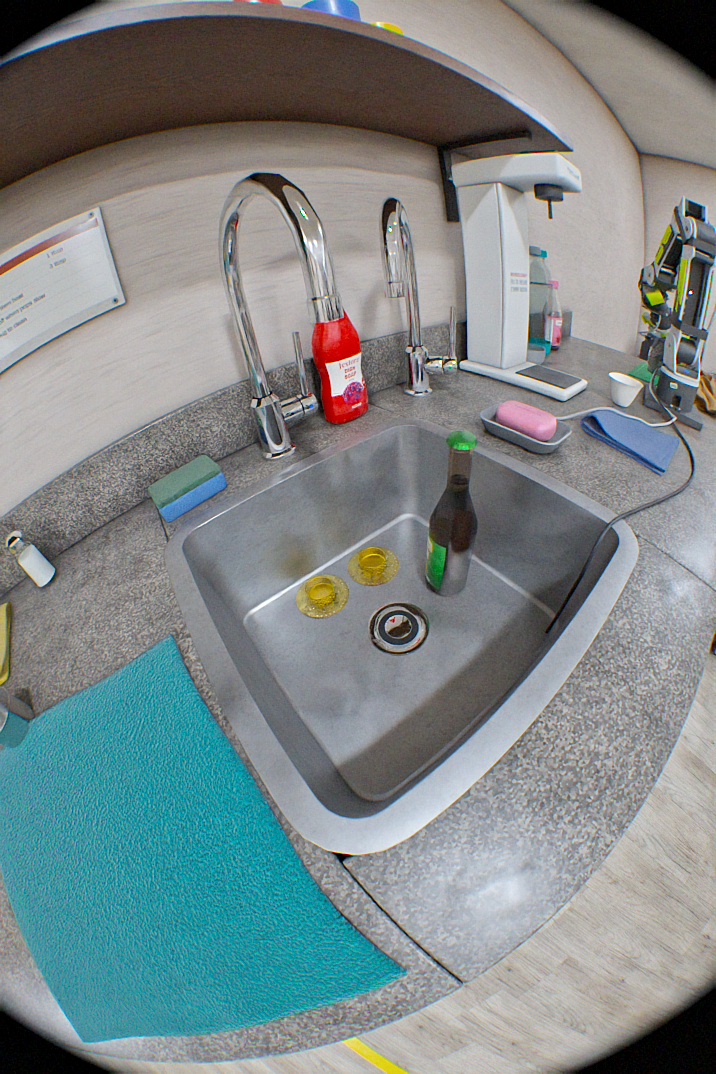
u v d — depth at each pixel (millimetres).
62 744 179
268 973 66
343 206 356
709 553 213
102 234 215
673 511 265
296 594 487
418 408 508
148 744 185
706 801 396
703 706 648
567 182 236
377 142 292
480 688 343
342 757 312
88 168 144
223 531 389
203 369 404
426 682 362
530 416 374
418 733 319
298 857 129
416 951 77
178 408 408
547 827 118
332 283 189
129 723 197
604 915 296
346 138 271
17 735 167
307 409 439
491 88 115
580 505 296
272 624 454
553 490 319
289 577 491
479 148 309
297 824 146
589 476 330
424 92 149
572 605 344
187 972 58
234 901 106
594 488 314
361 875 120
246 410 462
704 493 273
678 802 461
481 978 267
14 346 222
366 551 512
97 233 210
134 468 402
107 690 218
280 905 104
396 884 113
